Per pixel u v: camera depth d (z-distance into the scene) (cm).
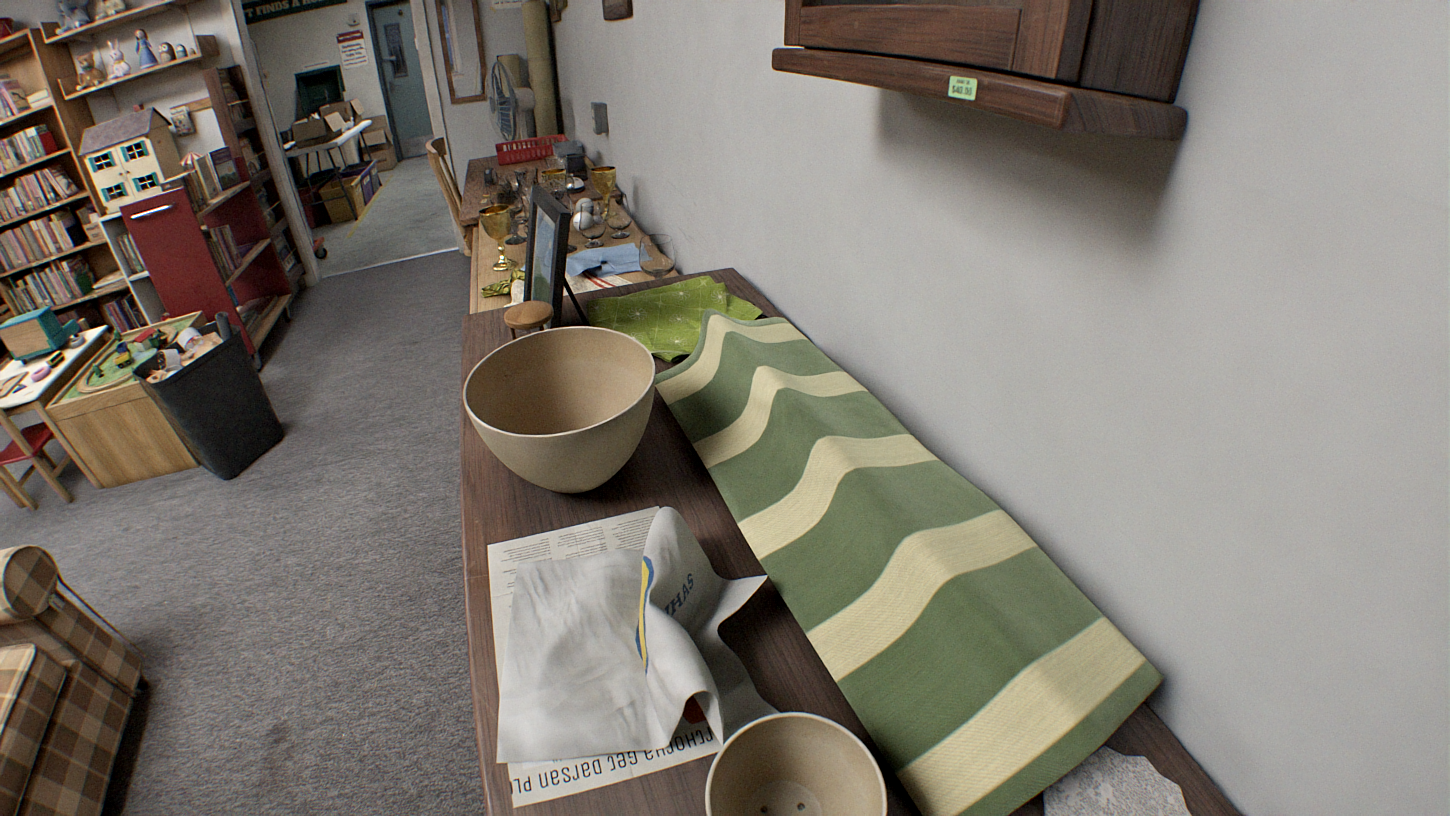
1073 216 35.1
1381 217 16.5
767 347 61.0
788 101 69.3
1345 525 20.2
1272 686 24.3
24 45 165.4
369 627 127.2
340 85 559.4
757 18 70.5
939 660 32.7
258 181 249.7
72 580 126.5
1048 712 25.4
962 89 27.1
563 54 257.6
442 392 214.3
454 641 125.7
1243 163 22.6
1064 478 41.0
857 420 50.9
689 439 56.9
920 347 56.5
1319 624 21.6
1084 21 20.6
